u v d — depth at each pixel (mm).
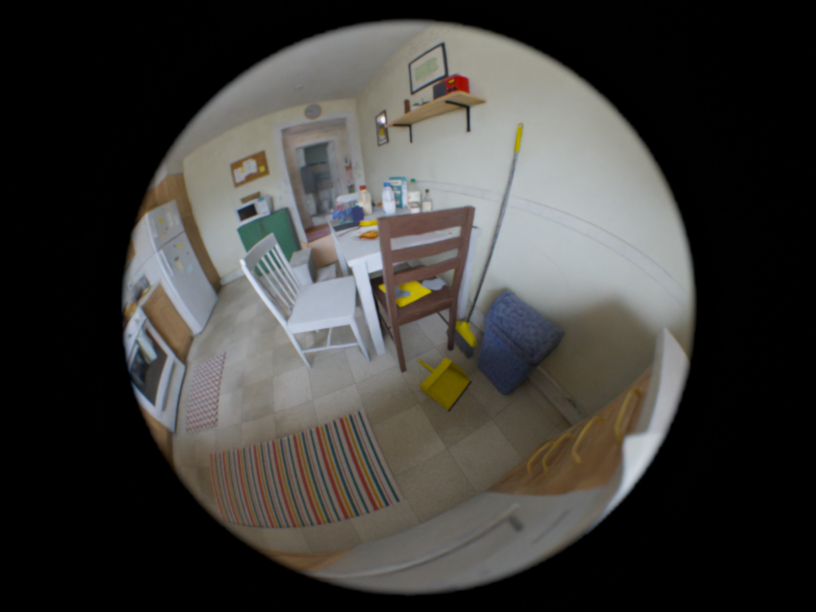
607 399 562
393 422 947
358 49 584
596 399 627
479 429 877
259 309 1803
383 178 2078
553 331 684
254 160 1718
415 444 849
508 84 423
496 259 1063
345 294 1112
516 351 771
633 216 318
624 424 187
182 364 1039
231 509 356
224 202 1810
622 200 334
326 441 850
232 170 1605
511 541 124
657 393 103
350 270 2281
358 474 723
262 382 1123
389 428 921
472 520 306
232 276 2474
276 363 1259
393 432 904
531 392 992
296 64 538
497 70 394
